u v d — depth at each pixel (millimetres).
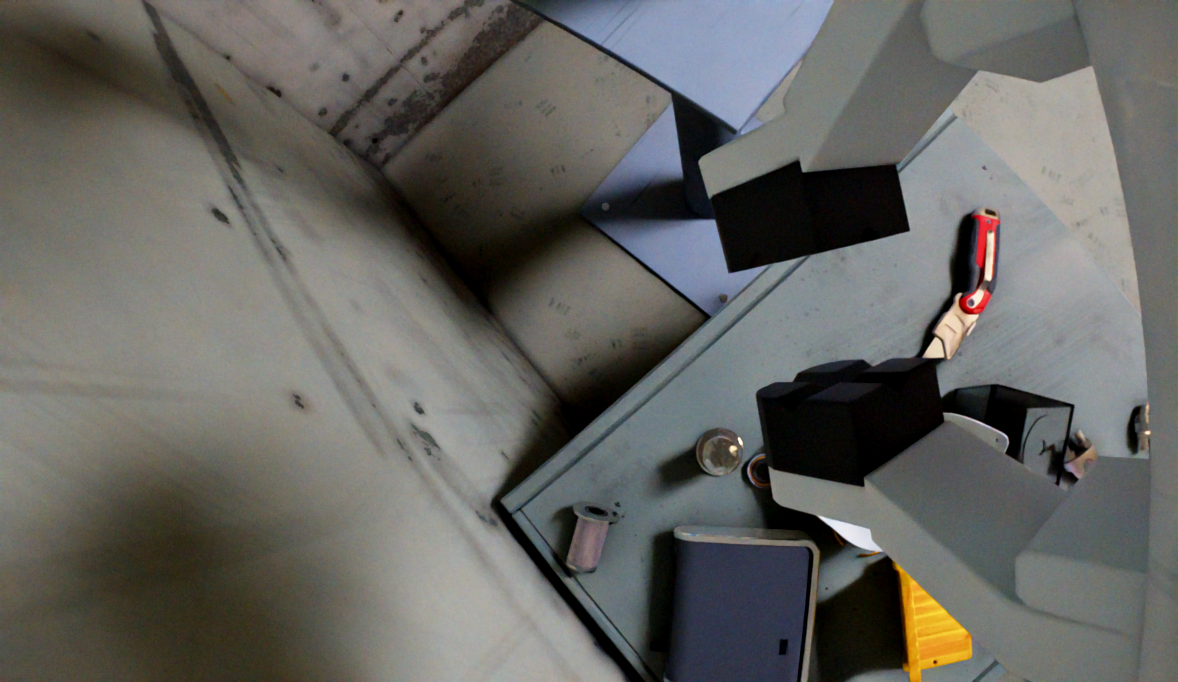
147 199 402
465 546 472
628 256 1288
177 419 287
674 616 465
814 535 479
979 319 464
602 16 542
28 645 141
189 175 497
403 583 363
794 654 431
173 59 664
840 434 56
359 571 335
